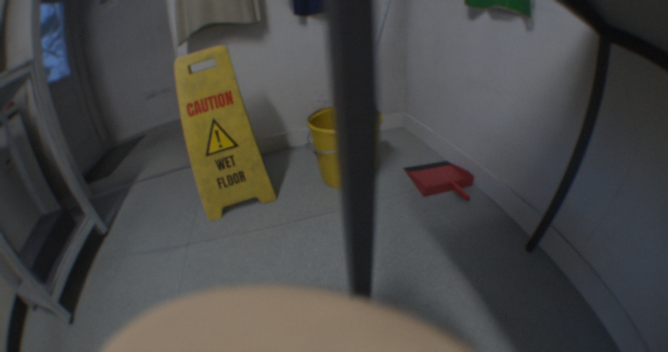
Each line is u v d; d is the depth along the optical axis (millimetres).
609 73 271
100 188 1123
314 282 619
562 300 430
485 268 592
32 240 347
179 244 738
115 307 474
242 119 792
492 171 816
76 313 387
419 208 835
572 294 430
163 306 119
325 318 118
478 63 735
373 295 575
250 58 988
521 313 448
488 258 618
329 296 132
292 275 641
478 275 578
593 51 294
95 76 1482
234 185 843
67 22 805
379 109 1346
